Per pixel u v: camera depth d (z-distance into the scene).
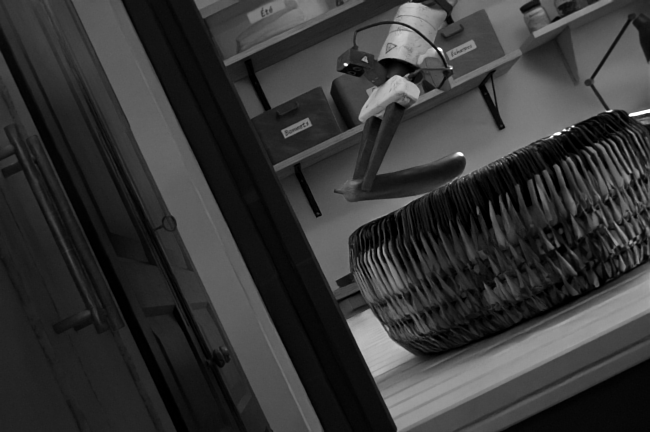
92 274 1.016
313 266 0.486
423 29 1.626
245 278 0.486
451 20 3.297
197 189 0.488
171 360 1.540
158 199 2.407
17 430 0.724
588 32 3.326
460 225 0.648
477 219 0.645
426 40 1.563
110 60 3.311
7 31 1.461
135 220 1.850
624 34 3.327
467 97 3.311
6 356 0.803
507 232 0.642
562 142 0.655
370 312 1.833
